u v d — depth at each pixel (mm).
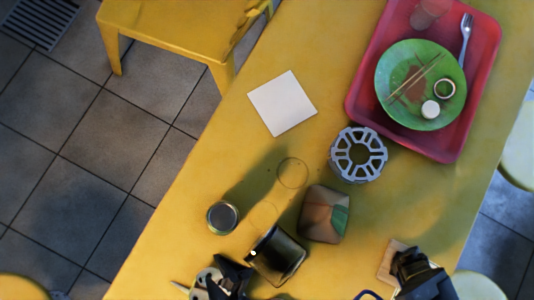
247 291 994
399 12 1167
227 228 905
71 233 1680
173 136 1796
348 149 1040
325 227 1002
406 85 1123
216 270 968
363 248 1044
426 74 1135
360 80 1107
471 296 1363
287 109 1084
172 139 1793
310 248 1029
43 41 1804
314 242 1033
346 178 1026
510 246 1880
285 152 1065
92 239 1685
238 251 1008
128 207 1723
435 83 1128
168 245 992
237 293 838
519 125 1493
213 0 1452
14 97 1750
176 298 973
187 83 1845
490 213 1898
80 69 1802
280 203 1040
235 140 1056
